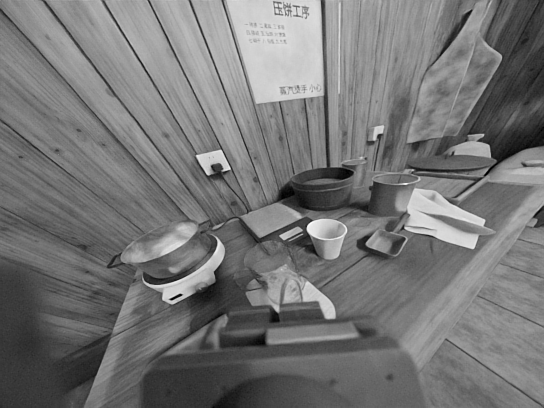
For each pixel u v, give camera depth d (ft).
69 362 1.915
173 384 0.176
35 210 1.227
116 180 1.385
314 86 1.872
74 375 2.120
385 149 3.297
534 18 2.726
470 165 2.360
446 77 2.785
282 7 1.384
